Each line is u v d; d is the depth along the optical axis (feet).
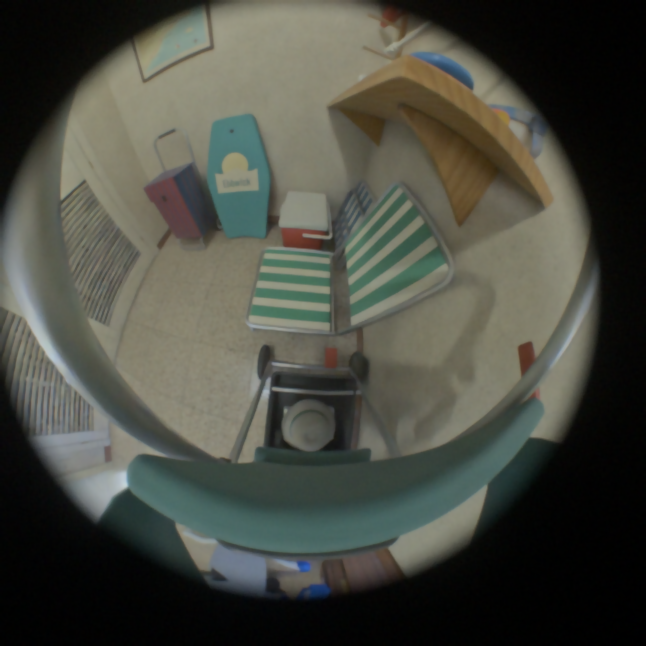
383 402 1.531
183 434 1.822
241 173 2.630
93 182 1.035
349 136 2.026
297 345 2.778
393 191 1.485
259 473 0.254
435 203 0.956
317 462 0.883
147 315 2.911
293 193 3.197
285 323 2.217
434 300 1.062
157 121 1.287
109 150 1.000
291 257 2.759
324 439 1.327
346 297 3.232
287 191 3.400
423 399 0.923
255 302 2.356
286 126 1.981
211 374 2.464
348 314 3.060
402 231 1.336
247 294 3.229
